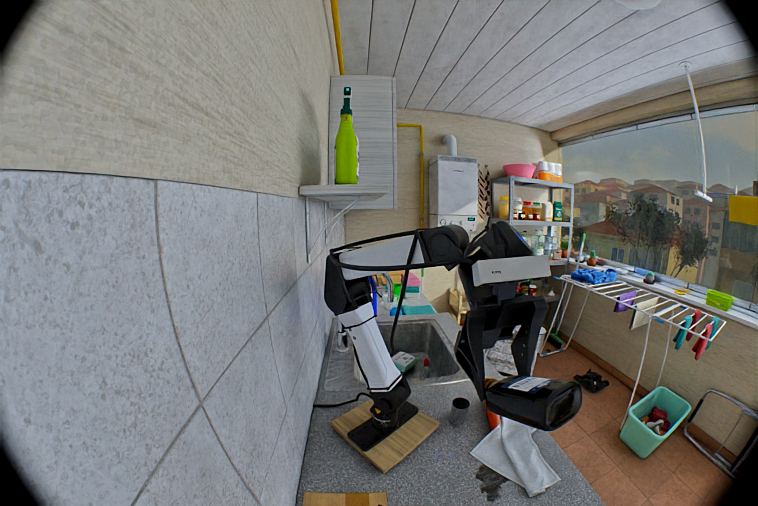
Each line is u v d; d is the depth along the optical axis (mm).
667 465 457
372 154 1134
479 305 276
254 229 322
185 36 117
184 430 128
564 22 704
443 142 2336
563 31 773
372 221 2431
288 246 497
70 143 54
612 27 574
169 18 91
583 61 961
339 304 491
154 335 123
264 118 329
